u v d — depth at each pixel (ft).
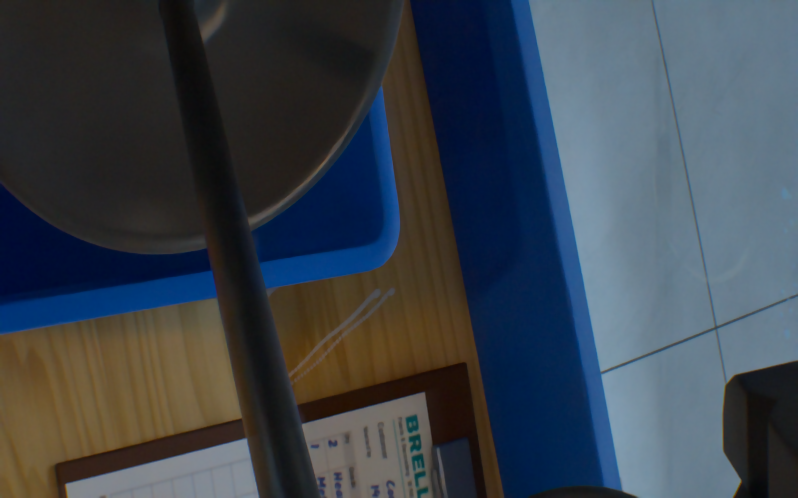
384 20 1.153
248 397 0.622
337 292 2.291
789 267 7.101
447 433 2.361
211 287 1.735
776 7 7.334
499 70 2.253
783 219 7.124
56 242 2.010
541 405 2.287
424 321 2.381
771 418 0.289
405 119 2.415
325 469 2.217
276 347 0.653
